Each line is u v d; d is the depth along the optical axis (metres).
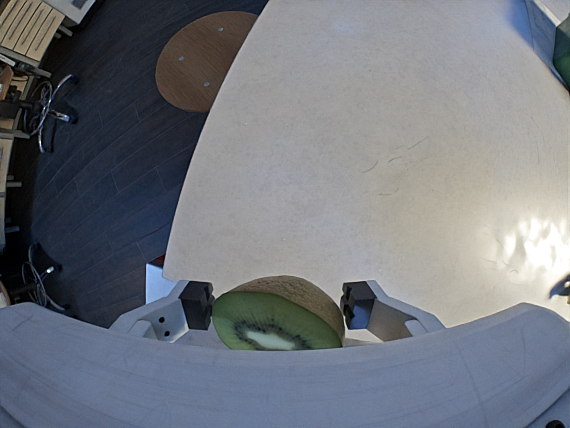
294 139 0.175
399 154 0.171
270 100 0.172
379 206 0.177
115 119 0.984
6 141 0.705
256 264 0.188
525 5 0.122
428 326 0.058
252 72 0.170
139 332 0.053
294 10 0.160
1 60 0.407
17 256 1.153
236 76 0.171
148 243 1.044
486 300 0.180
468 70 0.156
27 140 1.042
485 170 0.167
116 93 0.967
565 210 0.161
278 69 0.169
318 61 0.166
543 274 0.172
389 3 0.152
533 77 0.145
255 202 0.182
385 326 0.075
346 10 0.157
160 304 0.070
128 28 0.914
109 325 1.141
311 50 0.165
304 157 0.176
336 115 0.171
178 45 0.435
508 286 0.177
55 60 0.957
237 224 0.185
